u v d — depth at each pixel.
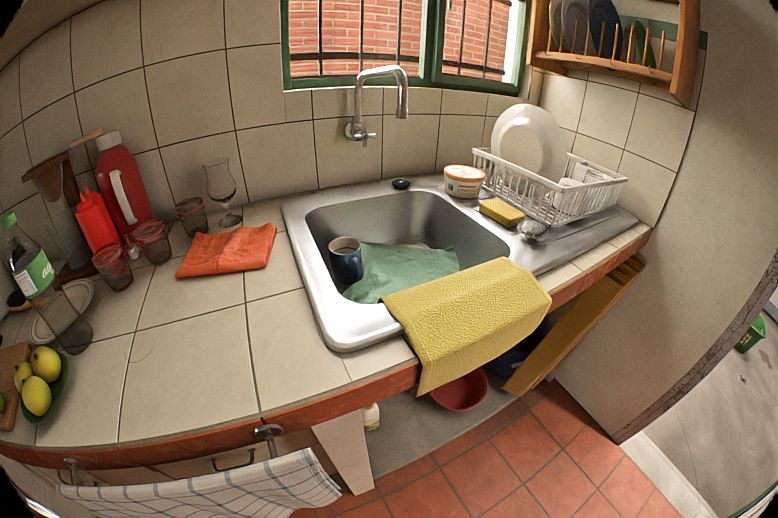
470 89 0.873
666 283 0.681
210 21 0.413
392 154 0.820
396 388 0.343
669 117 0.546
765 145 0.288
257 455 0.479
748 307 0.407
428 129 0.827
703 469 0.600
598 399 0.984
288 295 0.418
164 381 0.266
